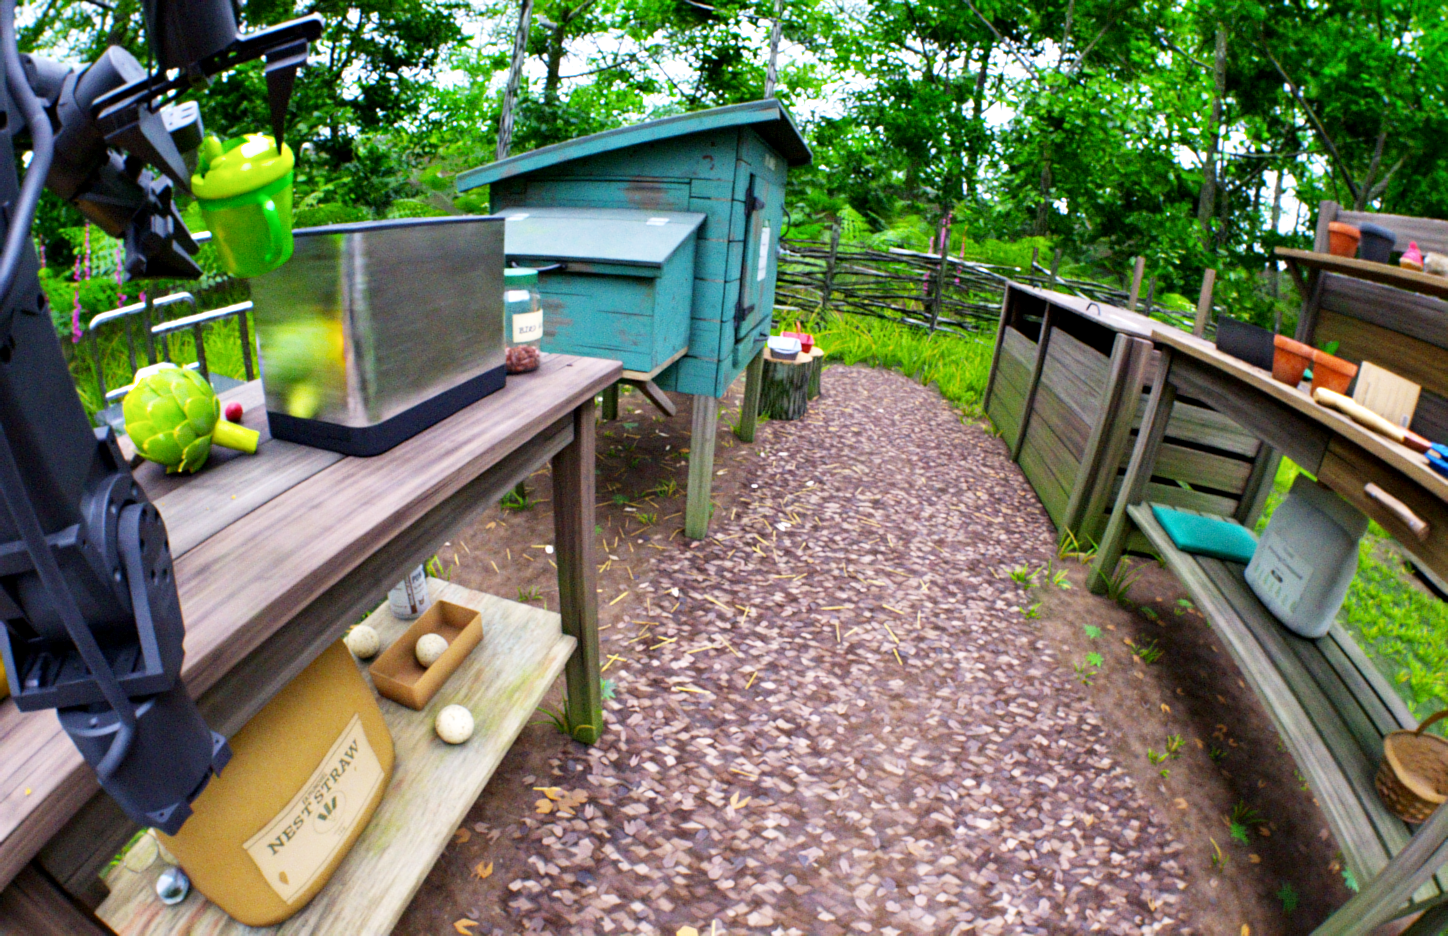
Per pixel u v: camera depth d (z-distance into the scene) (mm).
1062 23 11294
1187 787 974
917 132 12493
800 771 1071
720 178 1415
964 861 878
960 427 3149
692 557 1752
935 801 1007
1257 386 933
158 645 148
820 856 896
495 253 613
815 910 799
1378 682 774
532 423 611
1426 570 1765
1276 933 594
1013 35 13579
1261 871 732
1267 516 2434
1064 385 2214
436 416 569
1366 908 365
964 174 15839
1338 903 591
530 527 1813
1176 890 749
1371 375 808
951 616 1570
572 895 787
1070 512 1927
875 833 941
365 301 435
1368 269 835
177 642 166
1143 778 1017
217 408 426
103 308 2232
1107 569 1665
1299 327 1252
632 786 1006
